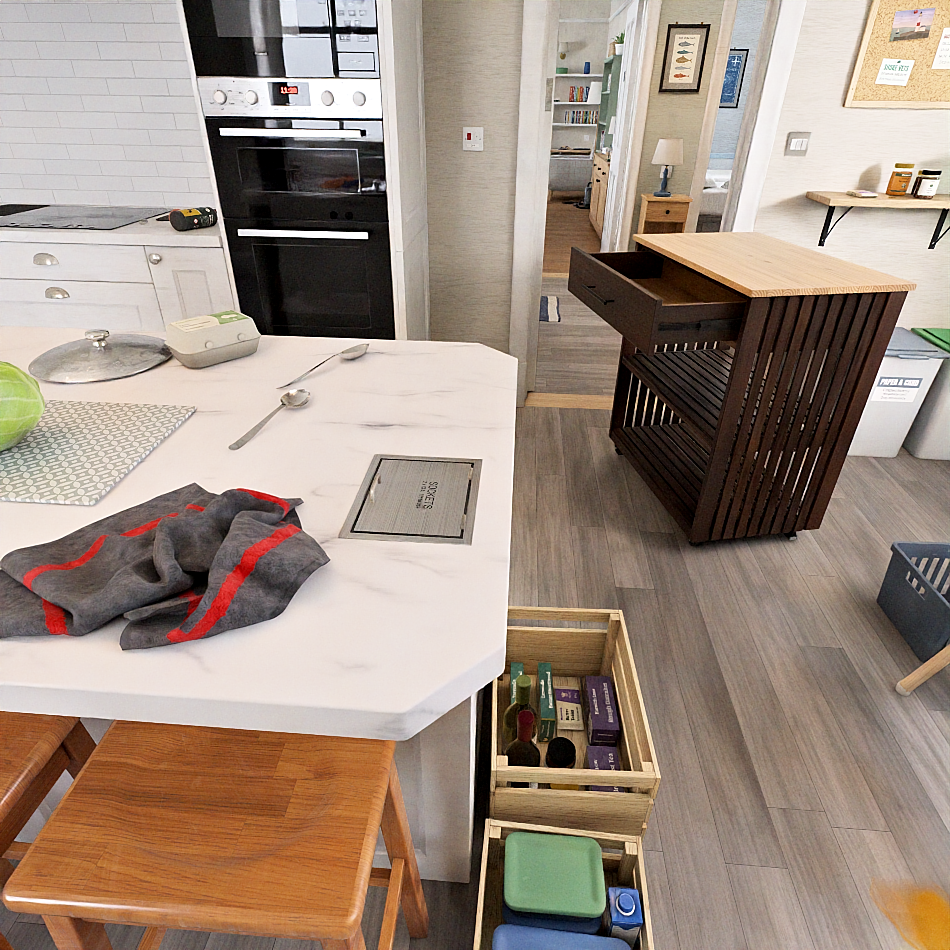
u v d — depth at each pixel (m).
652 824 1.332
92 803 0.696
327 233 2.144
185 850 0.663
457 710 0.954
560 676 1.661
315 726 0.518
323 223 2.171
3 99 2.609
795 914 1.187
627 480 2.546
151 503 0.743
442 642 0.564
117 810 0.694
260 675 0.529
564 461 2.675
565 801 1.210
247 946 1.133
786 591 1.976
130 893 0.618
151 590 0.568
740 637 1.803
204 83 1.975
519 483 2.517
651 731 1.530
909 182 2.423
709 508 2.004
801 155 2.493
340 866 0.642
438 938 1.147
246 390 1.045
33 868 0.637
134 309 2.402
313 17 1.863
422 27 2.375
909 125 2.421
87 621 0.554
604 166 6.467
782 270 1.816
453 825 1.122
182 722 0.529
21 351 1.192
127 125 2.625
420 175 2.545
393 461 0.842
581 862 1.127
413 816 1.133
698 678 1.672
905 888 1.229
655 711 1.580
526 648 1.609
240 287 2.314
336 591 0.620
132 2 2.398
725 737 1.518
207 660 0.542
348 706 0.504
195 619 0.542
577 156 9.980
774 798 1.385
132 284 2.342
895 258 2.675
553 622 1.846
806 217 2.618
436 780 1.054
